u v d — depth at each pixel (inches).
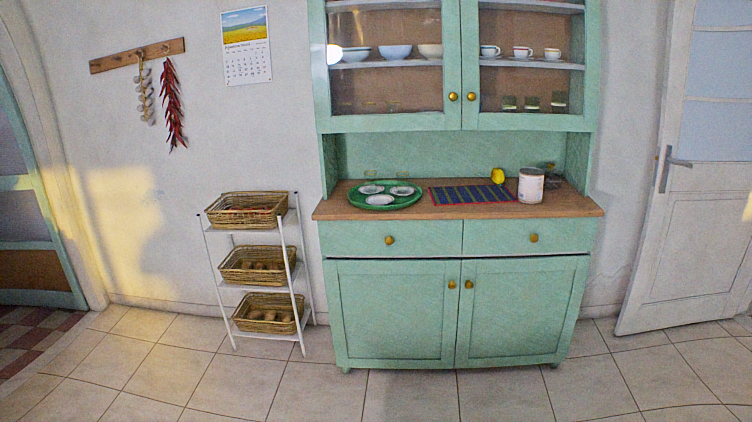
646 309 71.32
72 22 65.17
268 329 76.48
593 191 71.03
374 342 68.12
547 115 55.39
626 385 61.21
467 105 56.00
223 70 68.03
